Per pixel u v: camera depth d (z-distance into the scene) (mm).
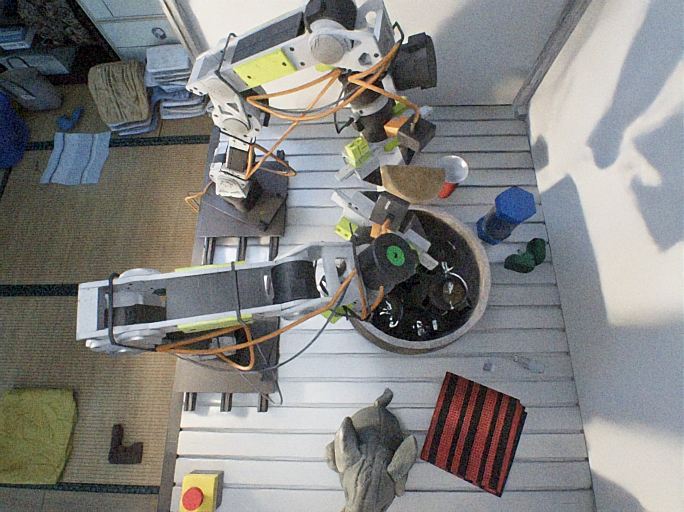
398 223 471
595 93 704
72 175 1919
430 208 740
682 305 515
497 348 815
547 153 894
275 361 800
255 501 733
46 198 1883
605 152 680
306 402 793
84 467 1450
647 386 580
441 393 782
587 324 741
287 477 746
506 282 864
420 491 730
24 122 2063
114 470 1443
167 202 1844
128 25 1775
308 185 973
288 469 751
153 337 386
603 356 691
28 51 1964
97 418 1512
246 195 850
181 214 1818
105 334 371
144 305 443
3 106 1939
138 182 1891
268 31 461
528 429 758
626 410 628
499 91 988
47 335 1639
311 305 403
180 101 1945
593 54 706
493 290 859
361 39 396
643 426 588
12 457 1448
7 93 1921
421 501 722
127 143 1978
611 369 668
